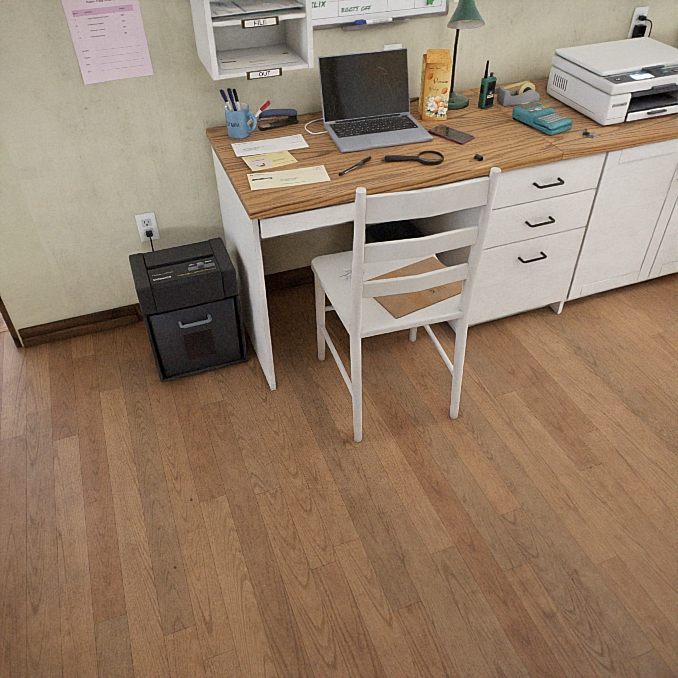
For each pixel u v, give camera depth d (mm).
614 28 2599
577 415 2226
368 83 2216
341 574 1781
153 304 2124
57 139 2096
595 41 2604
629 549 1834
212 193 2409
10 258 2283
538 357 2453
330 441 2144
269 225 1875
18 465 2075
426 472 2044
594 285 2587
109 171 2220
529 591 1740
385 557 1819
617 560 1808
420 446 2125
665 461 2072
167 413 2244
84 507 1952
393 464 2069
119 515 1930
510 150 2093
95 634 1658
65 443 2144
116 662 1604
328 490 1994
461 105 2359
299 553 1830
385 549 1838
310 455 2099
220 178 2266
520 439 2145
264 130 2225
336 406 2265
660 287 2791
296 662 1602
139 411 2252
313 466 2065
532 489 1992
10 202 2164
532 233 2285
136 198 2314
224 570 1792
